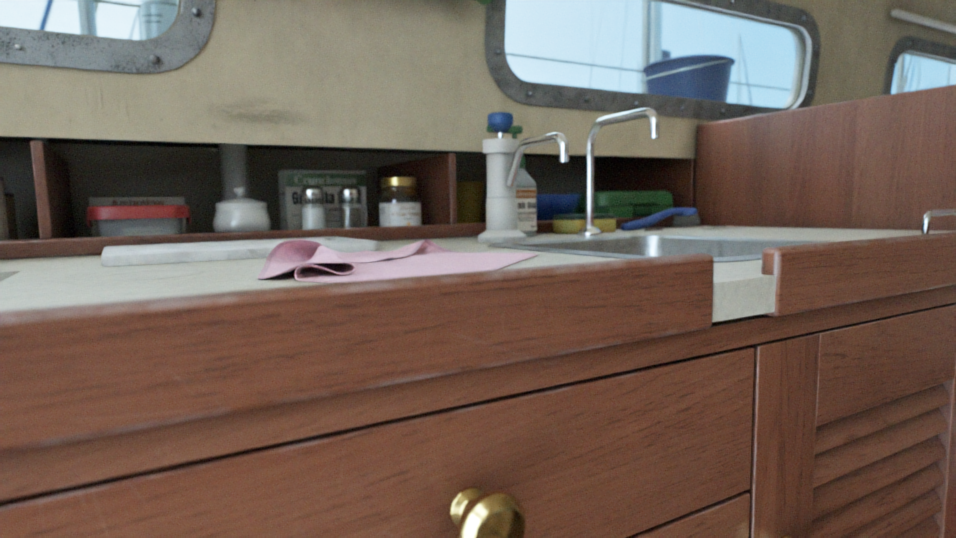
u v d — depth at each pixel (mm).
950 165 855
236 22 774
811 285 408
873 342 467
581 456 324
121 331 205
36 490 202
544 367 306
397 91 899
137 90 734
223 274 469
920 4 1541
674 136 1206
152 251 599
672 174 1293
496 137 1000
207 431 227
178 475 224
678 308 344
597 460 330
